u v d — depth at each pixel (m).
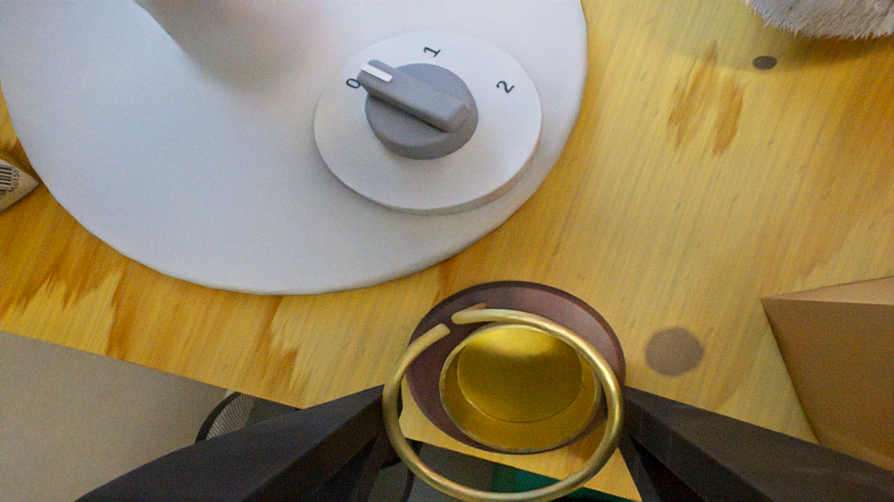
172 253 0.204
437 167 0.175
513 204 0.194
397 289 0.210
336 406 0.114
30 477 0.560
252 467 0.080
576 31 0.195
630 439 0.118
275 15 0.160
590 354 0.112
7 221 0.231
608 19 0.209
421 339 0.117
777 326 0.183
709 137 0.201
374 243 0.194
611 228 0.203
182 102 0.188
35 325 0.226
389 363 0.208
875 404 0.145
